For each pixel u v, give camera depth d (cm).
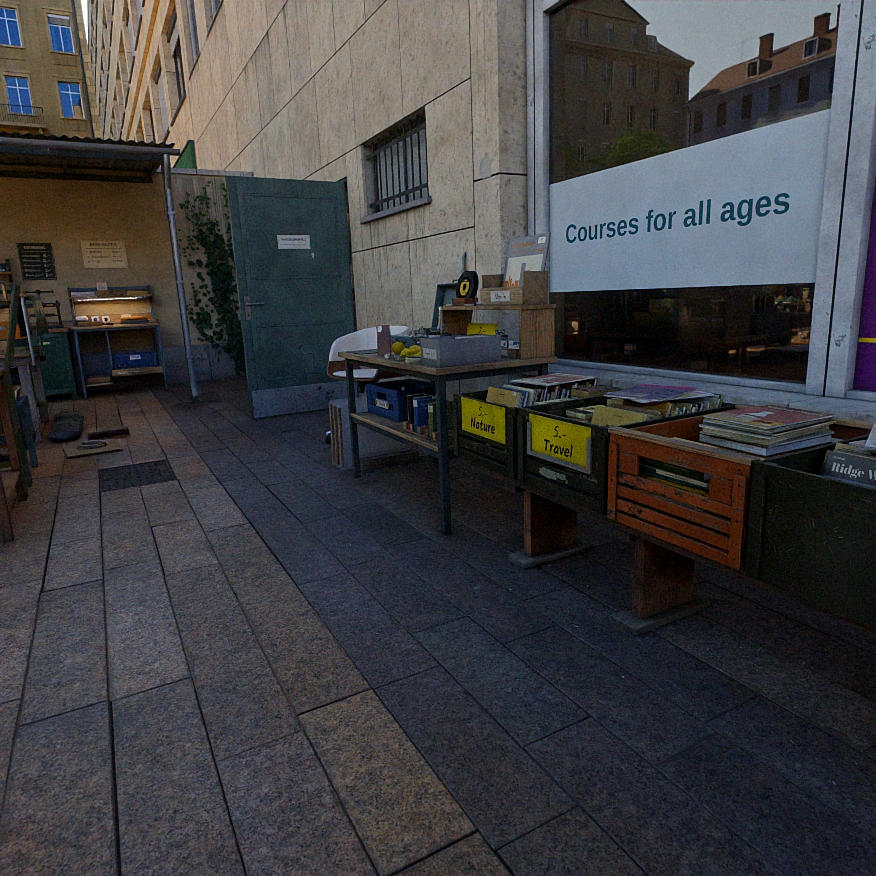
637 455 168.6
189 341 677.0
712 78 470.9
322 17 567.4
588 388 243.2
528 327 280.7
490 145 370.9
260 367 564.1
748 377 274.6
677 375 299.9
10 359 361.7
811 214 238.5
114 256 796.8
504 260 379.3
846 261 225.4
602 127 430.0
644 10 429.7
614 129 435.3
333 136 584.2
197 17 1029.5
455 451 258.0
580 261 352.9
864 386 230.5
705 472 149.6
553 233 369.6
